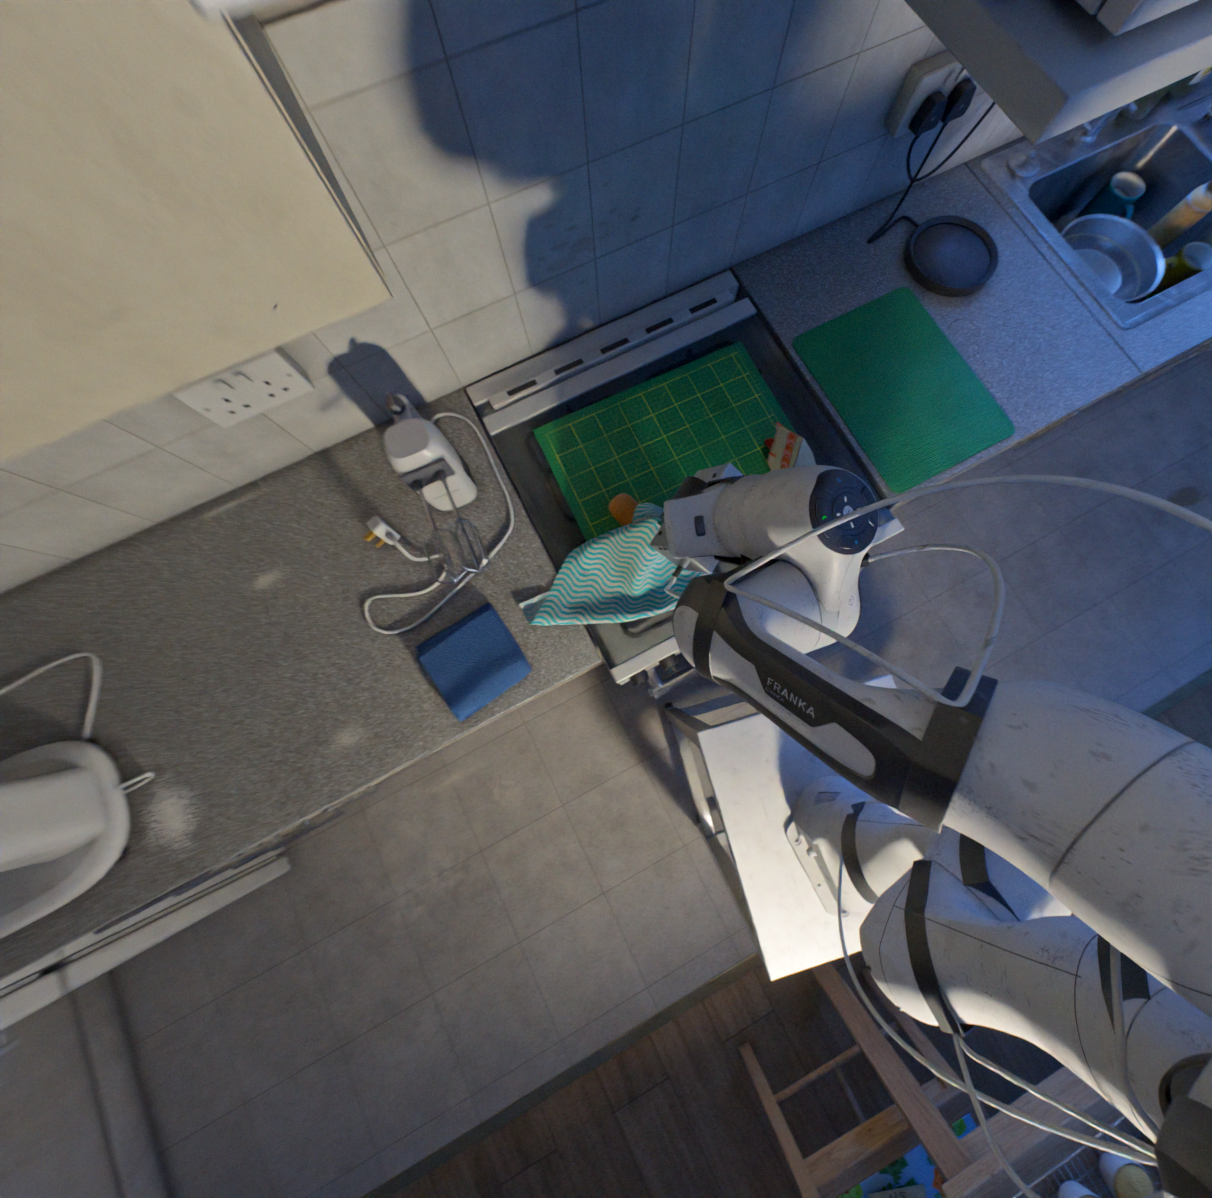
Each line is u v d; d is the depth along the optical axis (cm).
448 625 81.5
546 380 90.4
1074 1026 34.1
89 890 72.7
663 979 149.6
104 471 71.1
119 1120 135.6
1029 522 182.2
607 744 164.3
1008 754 25.3
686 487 57.9
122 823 72.8
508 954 150.8
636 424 89.5
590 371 91.5
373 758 76.9
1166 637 173.2
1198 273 97.6
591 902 154.1
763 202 86.0
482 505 86.1
